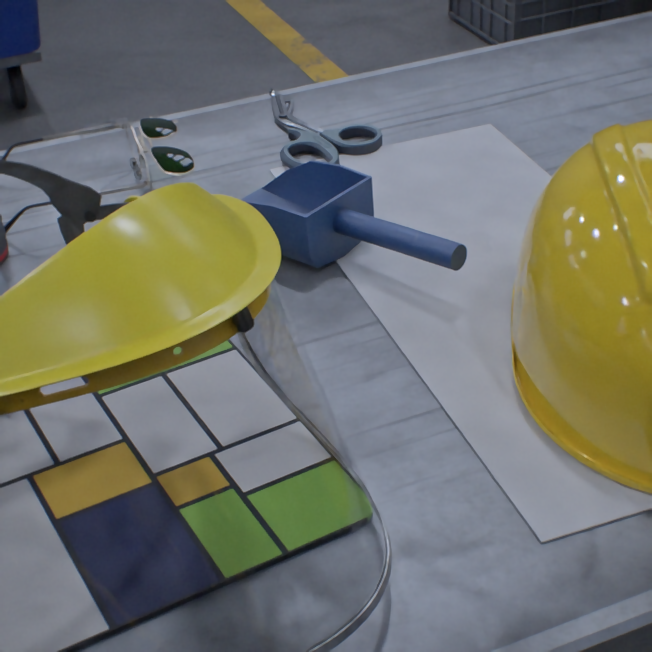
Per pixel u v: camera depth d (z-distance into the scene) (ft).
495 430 2.364
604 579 2.039
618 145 2.328
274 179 3.171
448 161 3.318
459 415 2.408
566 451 2.280
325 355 2.608
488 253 2.911
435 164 3.307
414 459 2.315
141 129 3.317
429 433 2.376
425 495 2.230
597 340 2.157
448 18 12.452
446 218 3.060
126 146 3.505
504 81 3.763
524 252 2.422
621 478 2.204
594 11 11.583
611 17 11.699
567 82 3.734
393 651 1.934
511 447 2.320
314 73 11.419
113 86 11.396
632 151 2.315
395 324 2.681
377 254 2.931
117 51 12.124
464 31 12.134
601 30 4.074
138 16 12.927
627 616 1.971
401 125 3.536
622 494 2.199
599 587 2.025
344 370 2.560
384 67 11.470
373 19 12.529
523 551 2.102
